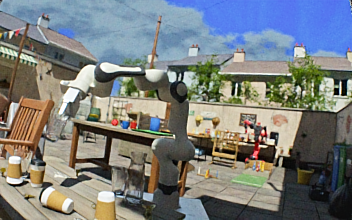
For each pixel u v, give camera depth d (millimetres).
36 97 8615
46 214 541
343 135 4994
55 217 540
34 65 7724
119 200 804
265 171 5203
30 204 570
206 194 2847
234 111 7886
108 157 3361
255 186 3594
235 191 3160
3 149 1390
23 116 1420
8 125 1546
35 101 1348
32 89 8416
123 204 767
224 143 5761
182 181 2624
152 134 2187
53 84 9324
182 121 1185
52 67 9193
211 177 4012
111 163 3962
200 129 8436
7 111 4112
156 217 698
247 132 7523
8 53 6710
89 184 922
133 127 2604
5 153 1403
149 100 9891
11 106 1641
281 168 6398
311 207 2478
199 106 8618
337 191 2141
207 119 8340
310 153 6344
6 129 1406
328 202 2694
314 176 5163
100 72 883
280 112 7062
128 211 709
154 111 9652
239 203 2571
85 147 5296
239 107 7817
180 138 1153
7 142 990
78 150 4655
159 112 9512
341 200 2010
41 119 1173
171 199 1124
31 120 1294
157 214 726
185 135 1177
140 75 1020
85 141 6461
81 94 894
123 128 2446
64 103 787
